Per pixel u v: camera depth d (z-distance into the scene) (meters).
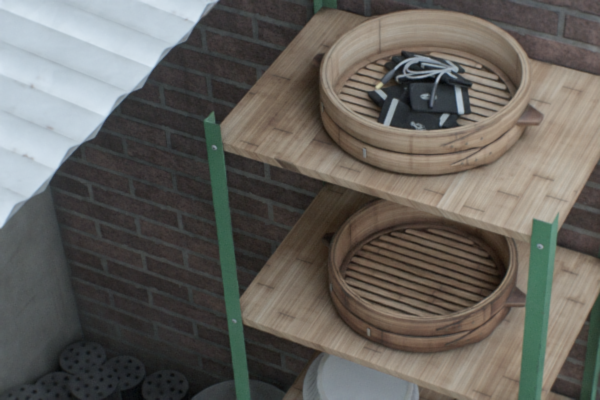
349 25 2.733
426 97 2.439
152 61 1.306
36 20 1.338
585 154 2.432
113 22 1.342
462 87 2.467
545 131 2.480
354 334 2.747
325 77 2.468
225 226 2.633
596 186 2.764
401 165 2.390
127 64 1.304
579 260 2.866
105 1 1.365
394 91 2.515
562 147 2.448
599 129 2.478
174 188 3.365
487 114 2.493
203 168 3.271
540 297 2.369
